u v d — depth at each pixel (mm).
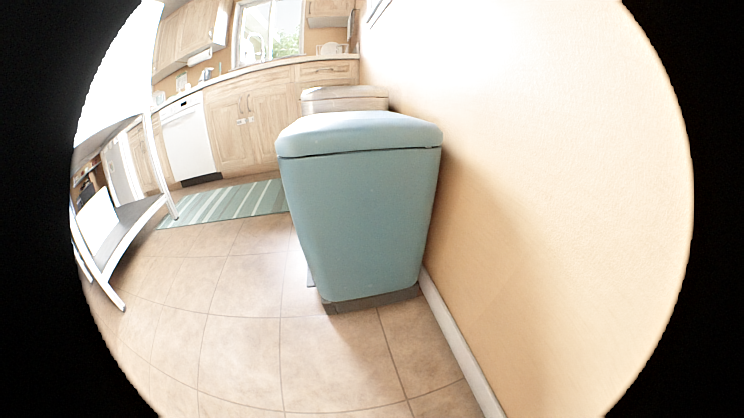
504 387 188
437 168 332
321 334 433
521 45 143
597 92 77
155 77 687
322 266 371
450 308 420
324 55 1075
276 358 341
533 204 195
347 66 1195
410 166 306
